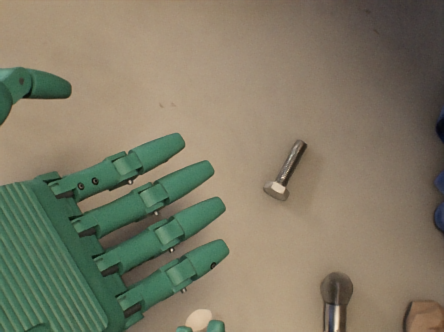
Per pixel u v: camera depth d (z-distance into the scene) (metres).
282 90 0.571
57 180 0.336
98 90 0.569
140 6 0.582
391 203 0.556
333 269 0.545
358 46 0.579
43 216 0.302
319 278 0.544
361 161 0.562
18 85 0.304
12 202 0.293
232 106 0.568
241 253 0.547
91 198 0.552
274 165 0.560
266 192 0.556
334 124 0.567
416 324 0.516
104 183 0.354
